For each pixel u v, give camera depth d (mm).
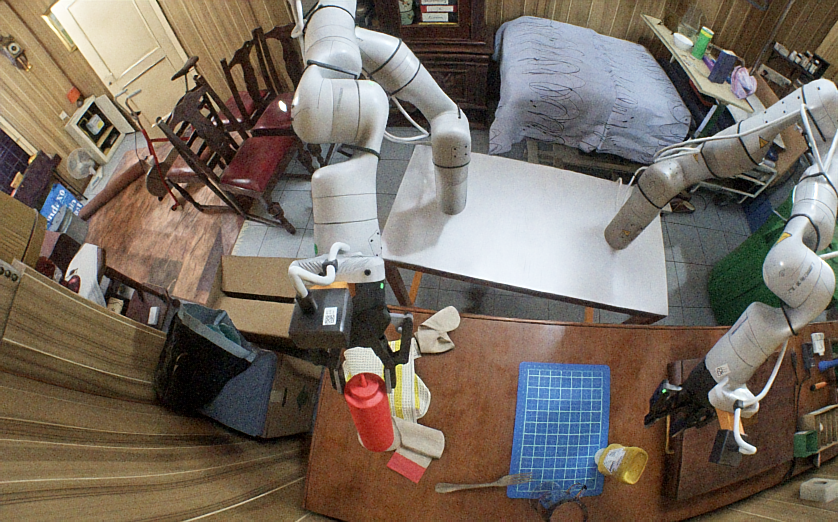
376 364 625
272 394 1066
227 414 962
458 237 899
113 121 2649
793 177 1331
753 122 320
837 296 570
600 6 1463
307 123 271
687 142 436
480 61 1694
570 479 510
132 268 1909
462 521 495
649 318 786
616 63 1406
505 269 844
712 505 396
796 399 446
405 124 2250
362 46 472
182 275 1835
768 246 985
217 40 1937
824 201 163
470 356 656
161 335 987
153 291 1500
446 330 676
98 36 1304
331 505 521
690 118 1215
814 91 178
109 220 2218
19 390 273
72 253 1290
